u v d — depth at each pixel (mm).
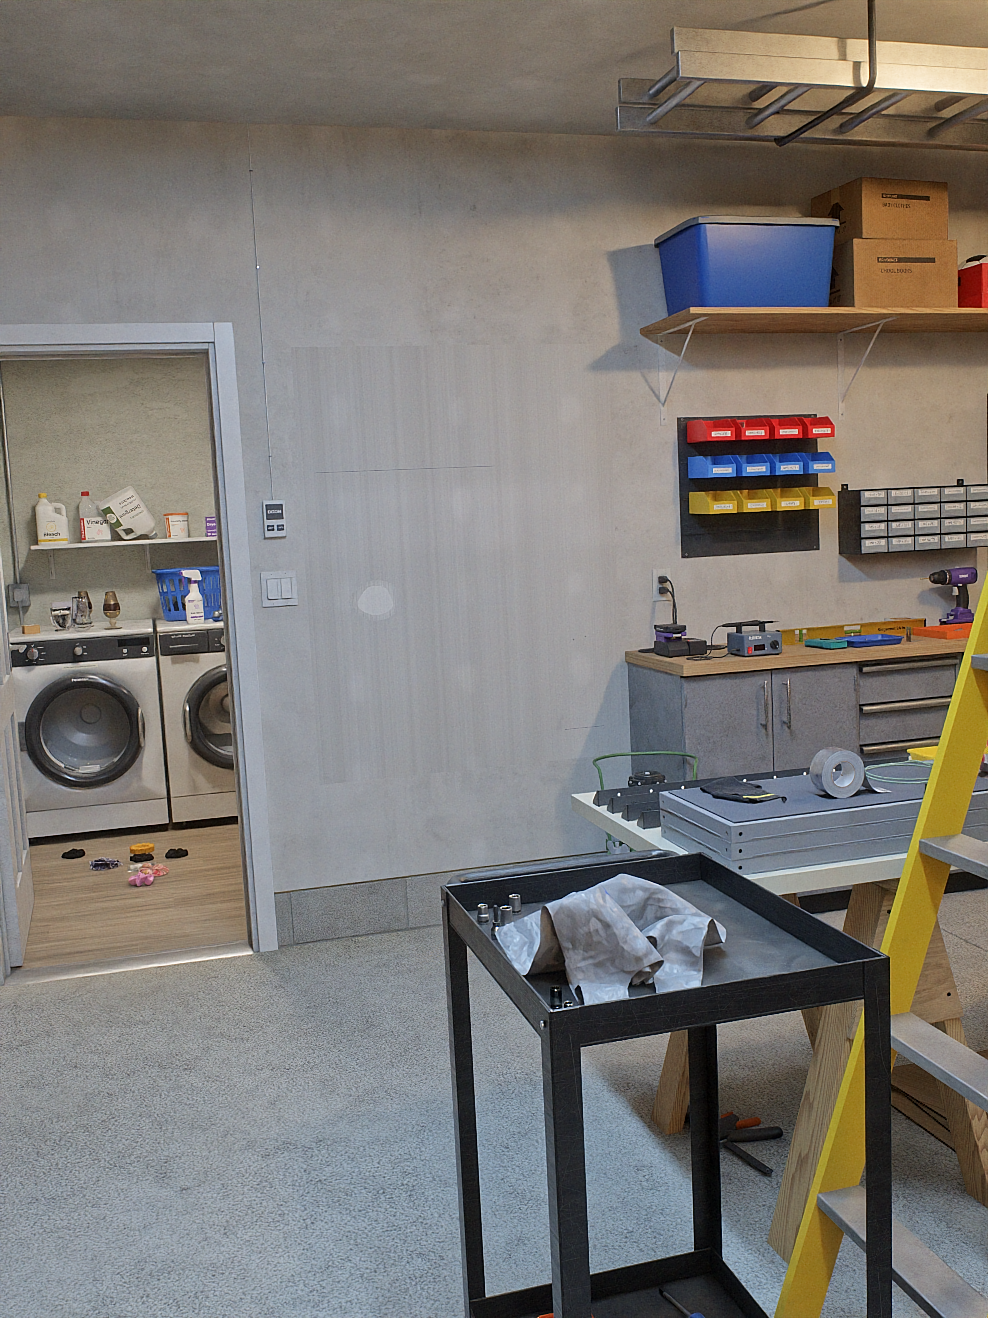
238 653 4032
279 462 4019
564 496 4293
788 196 4408
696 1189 2042
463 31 3246
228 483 3970
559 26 3244
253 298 3946
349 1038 3414
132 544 6549
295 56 3358
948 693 4268
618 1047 3270
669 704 4083
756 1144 2731
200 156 3859
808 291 4068
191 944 4267
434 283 4097
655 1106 2864
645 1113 2900
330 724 4151
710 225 3936
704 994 1421
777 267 4024
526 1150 2757
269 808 4123
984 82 3240
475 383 4168
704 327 4222
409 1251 2392
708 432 4224
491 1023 3469
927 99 3622
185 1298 2275
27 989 3908
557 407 4254
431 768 4261
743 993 1435
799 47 3118
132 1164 2777
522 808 4366
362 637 4151
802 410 4506
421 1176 2668
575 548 4323
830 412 4537
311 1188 2640
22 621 6370
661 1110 2834
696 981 1513
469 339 4148
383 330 4067
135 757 5800
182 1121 2973
